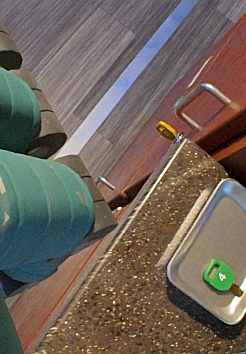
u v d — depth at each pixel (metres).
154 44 1.575
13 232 0.068
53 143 0.114
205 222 0.481
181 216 0.479
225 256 0.479
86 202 0.097
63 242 0.091
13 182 0.071
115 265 0.451
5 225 0.066
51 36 1.483
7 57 0.115
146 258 0.461
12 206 0.067
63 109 1.443
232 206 0.493
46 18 1.492
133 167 0.921
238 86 0.557
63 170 0.095
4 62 0.116
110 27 1.546
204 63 1.068
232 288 0.470
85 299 0.437
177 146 0.497
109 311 0.440
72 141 1.428
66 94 1.456
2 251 0.068
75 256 0.794
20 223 0.070
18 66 0.122
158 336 0.448
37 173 0.081
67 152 1.417
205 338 0.460
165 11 1.619
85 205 0.096
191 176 0.491
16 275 0.125
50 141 0.111
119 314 0.442
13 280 0.129
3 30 0.116
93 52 1.510
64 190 0.088
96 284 0.442
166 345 0.448
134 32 1.567
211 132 0.530
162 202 0.477
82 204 0.095
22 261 0.081
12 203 0.068
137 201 0.479
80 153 1.429
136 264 0.457
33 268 0.119
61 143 0.117
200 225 0.477
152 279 0.458
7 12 1.460
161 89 1.548
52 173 0.088
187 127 0.683
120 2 1.578
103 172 1.436
